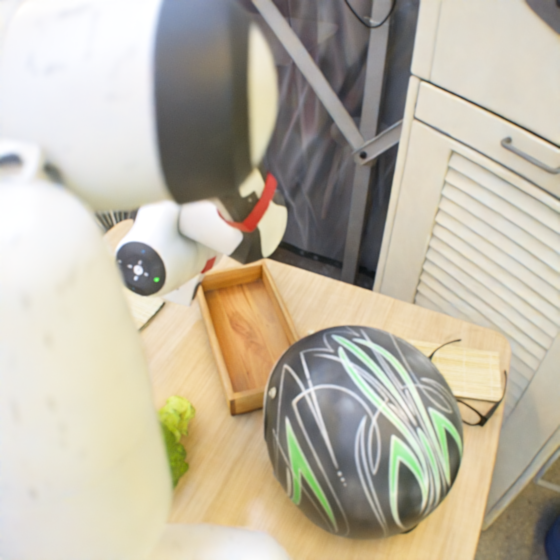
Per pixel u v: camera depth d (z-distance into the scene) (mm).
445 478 552
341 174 2569
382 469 524
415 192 1061
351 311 1003
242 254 586
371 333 621
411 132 1000
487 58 778
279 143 3107
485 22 748
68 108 181
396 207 1135
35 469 169
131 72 180
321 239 2395
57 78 177
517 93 759
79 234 172
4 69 175
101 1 185
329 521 576
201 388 862
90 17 180
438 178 990
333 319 987
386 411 540
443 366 892
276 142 3117
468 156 904
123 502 205
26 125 182
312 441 552
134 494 211
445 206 1014
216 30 183
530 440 1030
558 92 695
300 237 2404
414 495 533
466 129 882
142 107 184
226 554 305
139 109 185
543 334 920
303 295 1035
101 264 182
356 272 1799
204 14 184
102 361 179
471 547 653
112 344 185
